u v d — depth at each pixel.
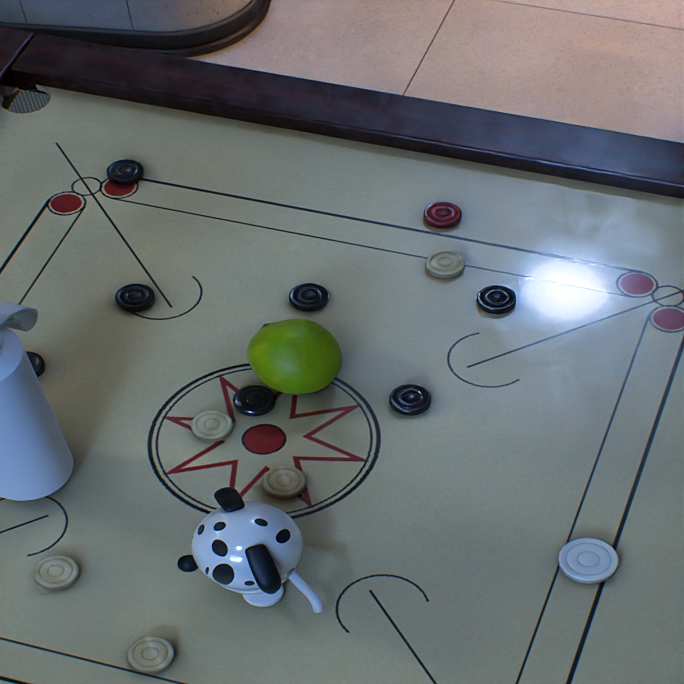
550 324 1.294
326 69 2.351
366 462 1.216
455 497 1.194
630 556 1.158
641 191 1.382
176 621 1.137
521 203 1.378
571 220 1.364
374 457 1.219
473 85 2.319
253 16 2.387
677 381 1.255
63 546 1.179
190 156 1.426
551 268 1.331
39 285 1.338
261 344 1.218
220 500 1.097
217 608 1.143
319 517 1.187
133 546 1.177
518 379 1.261
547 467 1.208
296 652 1.119
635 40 2.368
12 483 1.163
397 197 1.387
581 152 1.388
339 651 1.118
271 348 1.213
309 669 1.111
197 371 1.276
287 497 1.195
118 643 1.128
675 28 2.383
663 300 1.306
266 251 1.353
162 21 2.306
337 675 1.107
